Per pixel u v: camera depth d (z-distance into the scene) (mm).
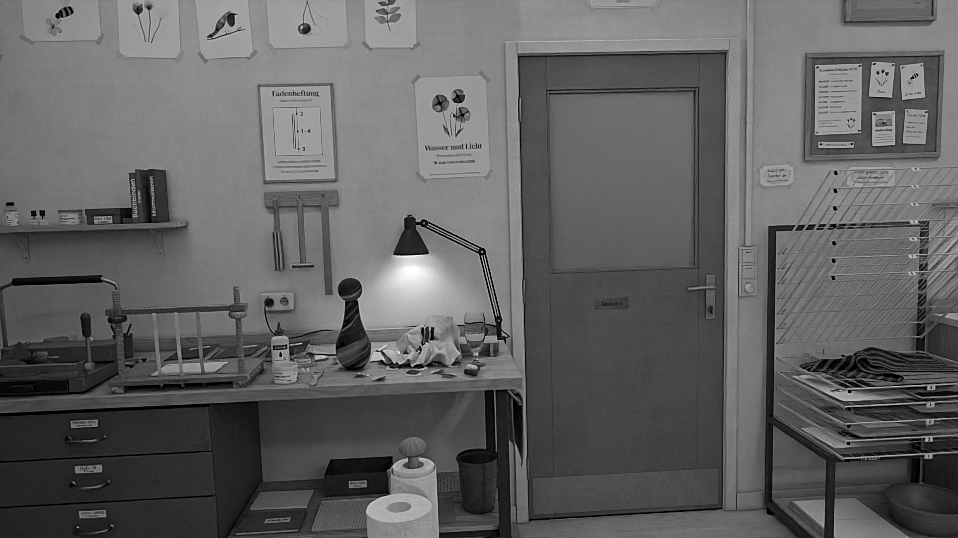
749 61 2996
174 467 2330
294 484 2903
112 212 2764
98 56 2832
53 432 2292
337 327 3010
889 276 2880
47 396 2280
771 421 3094
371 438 3070
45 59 2820
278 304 2935
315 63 2891
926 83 3062
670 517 3157
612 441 3149
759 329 3136
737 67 2995
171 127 2879
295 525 2508
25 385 2264
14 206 2870
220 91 2878
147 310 2295
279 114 2895
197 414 2317
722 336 3132
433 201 2982
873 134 3068
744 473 3203
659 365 3127
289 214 2947
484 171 2981
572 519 3165
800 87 3036
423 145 2952
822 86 3030
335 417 3050
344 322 2500
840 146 3063
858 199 3105
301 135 2910
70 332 2937
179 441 2322
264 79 2884
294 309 2990
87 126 2857
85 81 2839
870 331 3051
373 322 3018
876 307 3162
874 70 3039
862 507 2982
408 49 2910
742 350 3141
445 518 2552
